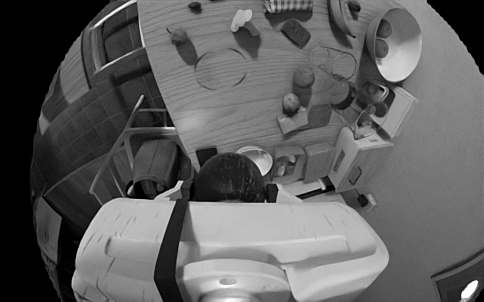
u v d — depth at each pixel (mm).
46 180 670
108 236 62
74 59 109
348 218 111
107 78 605
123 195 652
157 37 211
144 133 643
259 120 471
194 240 78
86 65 168
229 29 253
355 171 604
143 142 642
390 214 680
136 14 391
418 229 511
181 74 300
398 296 610
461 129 258
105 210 77
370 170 642
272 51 319
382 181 704
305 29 280
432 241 433
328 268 61
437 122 349
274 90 406
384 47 289
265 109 447
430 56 260
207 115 408
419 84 365
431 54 251
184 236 78
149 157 582
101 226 65
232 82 357
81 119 671
